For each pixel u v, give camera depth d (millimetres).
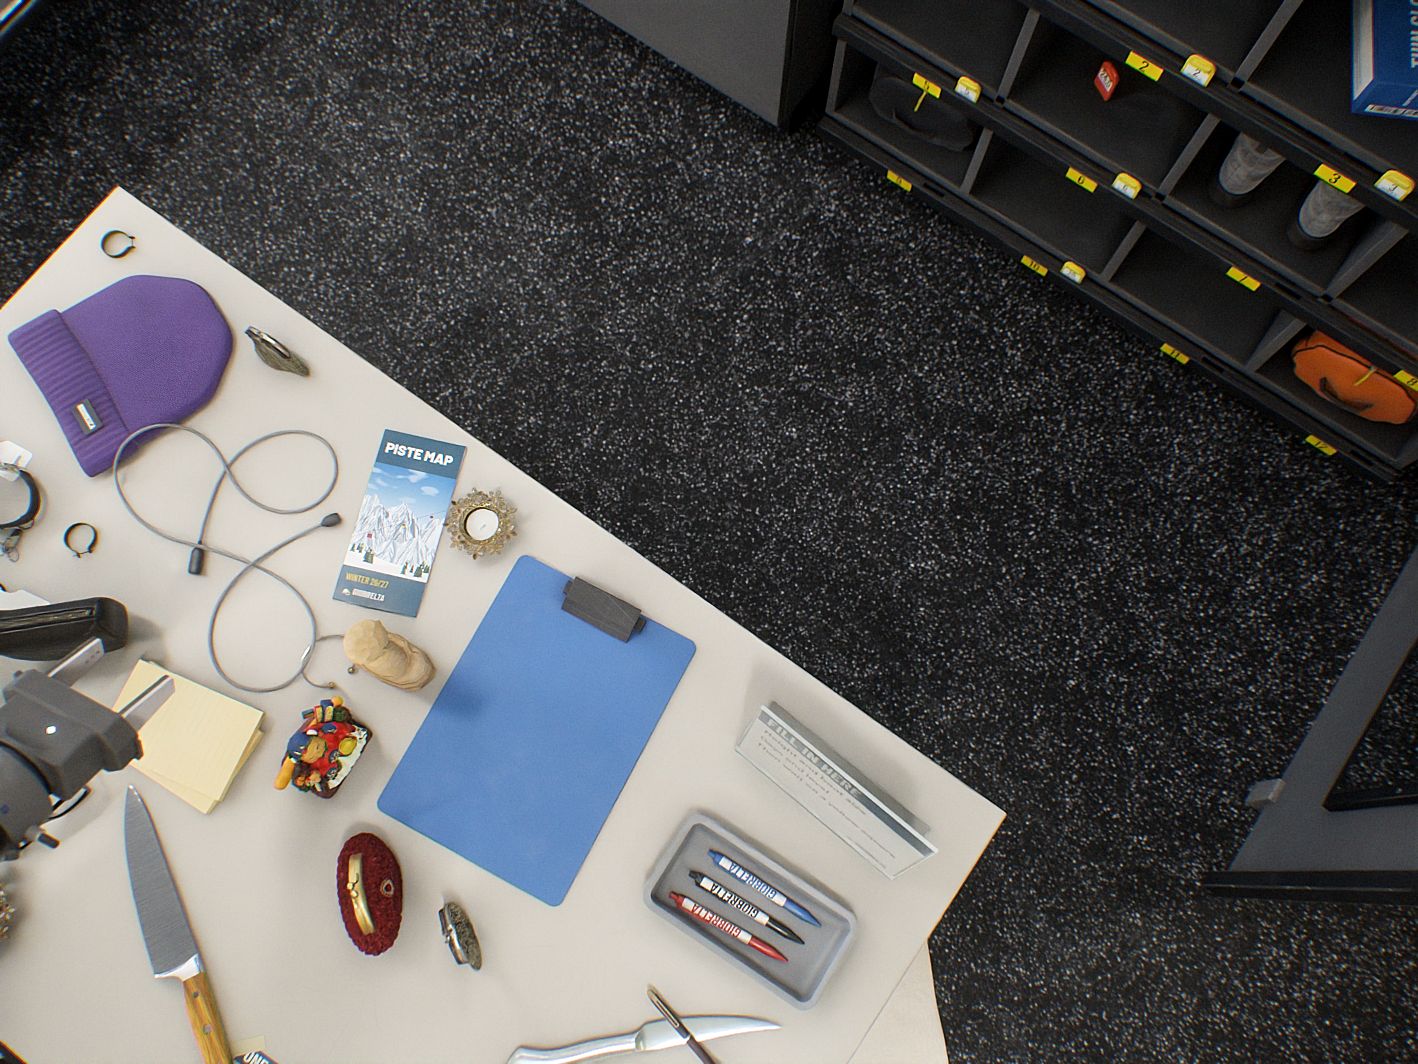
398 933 1307
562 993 1292
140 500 1430
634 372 2272
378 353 2278
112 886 1317
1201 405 2263
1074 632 2150
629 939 1307
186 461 1443
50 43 2447
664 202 2364
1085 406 2261
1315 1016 1988
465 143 2395
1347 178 1636
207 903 1313
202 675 1377
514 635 1389
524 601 1399
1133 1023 1983
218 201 2358
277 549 1416
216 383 1456
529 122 2408
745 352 2284
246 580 1406
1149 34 1676
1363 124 1625
